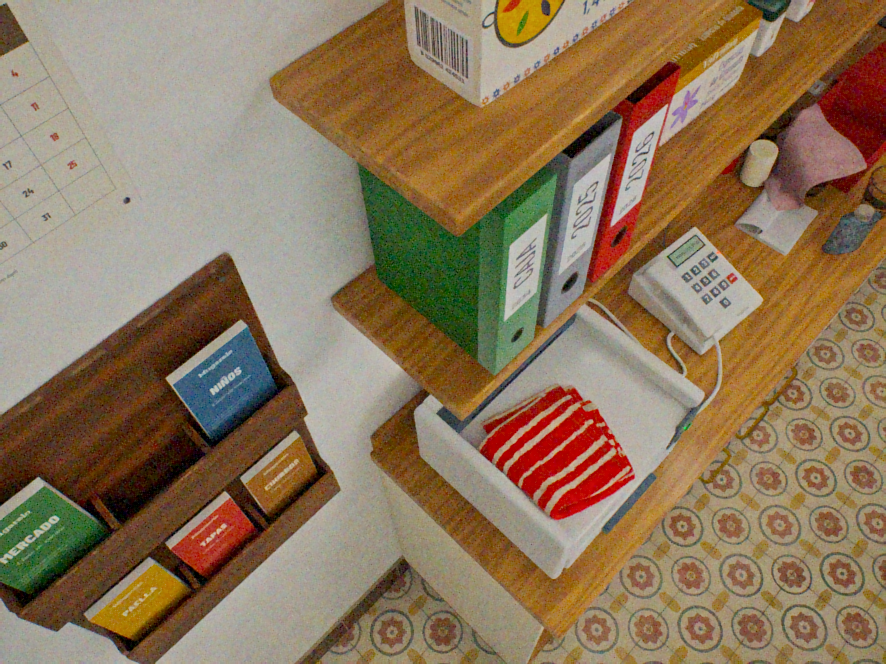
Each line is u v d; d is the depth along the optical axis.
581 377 1.310
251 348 0.855
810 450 2.346
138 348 0.762
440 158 0.627
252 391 0.913
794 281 1.599
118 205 0.649
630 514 1.355
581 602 1.280
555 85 0.667
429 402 1.259
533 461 1.194
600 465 1.191
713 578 2.159
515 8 0.597
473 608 1.781
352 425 1.303
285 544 1.409
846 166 1.632
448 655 2.078
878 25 2.005
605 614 2.119
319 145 0.797
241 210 0.769
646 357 1.286
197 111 0.653
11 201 0.573
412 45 0.670
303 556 1.519
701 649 2.064
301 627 1.806
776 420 2.401
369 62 0.691
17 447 0.722
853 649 2.051
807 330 1.537
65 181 0.596
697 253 1.568
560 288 0.904
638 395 1.288
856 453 2.336
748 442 2.367
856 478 2.295
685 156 1.098
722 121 1.132
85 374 0.729
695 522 2.243
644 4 0.720
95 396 0.759
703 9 0.713
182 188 0.693
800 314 1.557
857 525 2.222
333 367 1.122
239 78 0.664
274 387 0.945
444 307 0.900
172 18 0.581
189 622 1.132
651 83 0.799
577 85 0.666
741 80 1.176
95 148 0.598
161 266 0.734
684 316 1.514
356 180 0.882
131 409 0.813
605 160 0.759
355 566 1.828
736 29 1.050
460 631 2.109
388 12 0.727
